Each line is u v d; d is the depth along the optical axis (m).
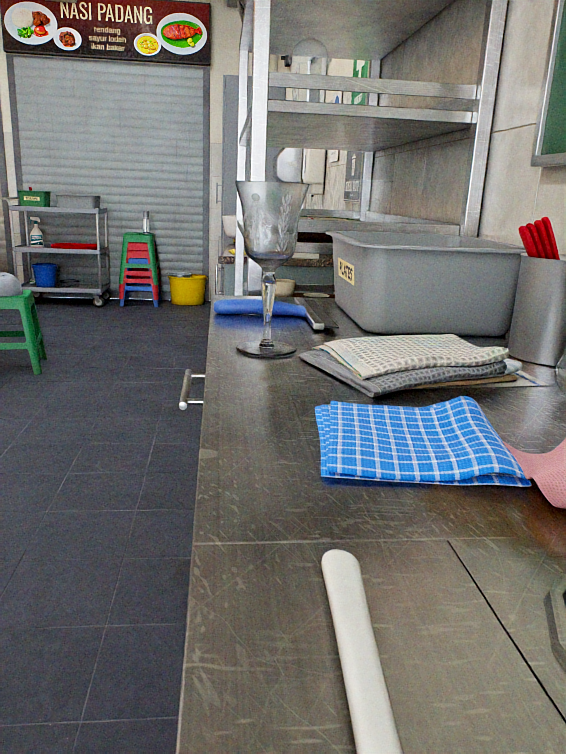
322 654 0.268
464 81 1.317
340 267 1.045
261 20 1.082
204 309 5.751
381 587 0.316
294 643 0.274
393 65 1.861
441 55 1.456
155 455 2.569
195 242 6.017
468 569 0.335
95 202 5.447
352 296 0.966
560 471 0.398
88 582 1.730
